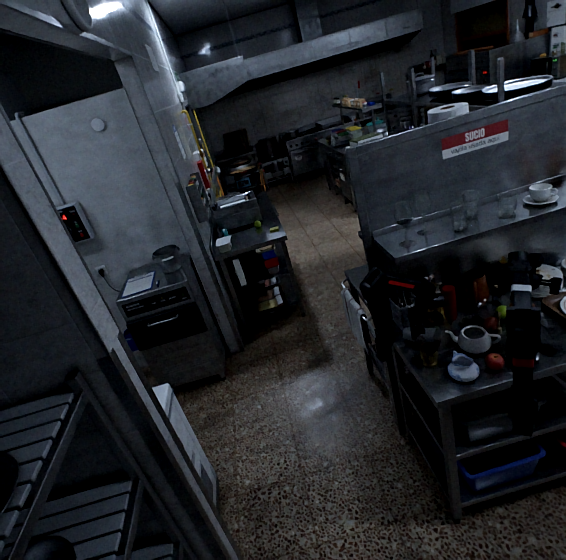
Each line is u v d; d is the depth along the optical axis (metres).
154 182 3.099
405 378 2.150
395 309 1.930
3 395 1.020
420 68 8.383
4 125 0.859
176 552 1.367
